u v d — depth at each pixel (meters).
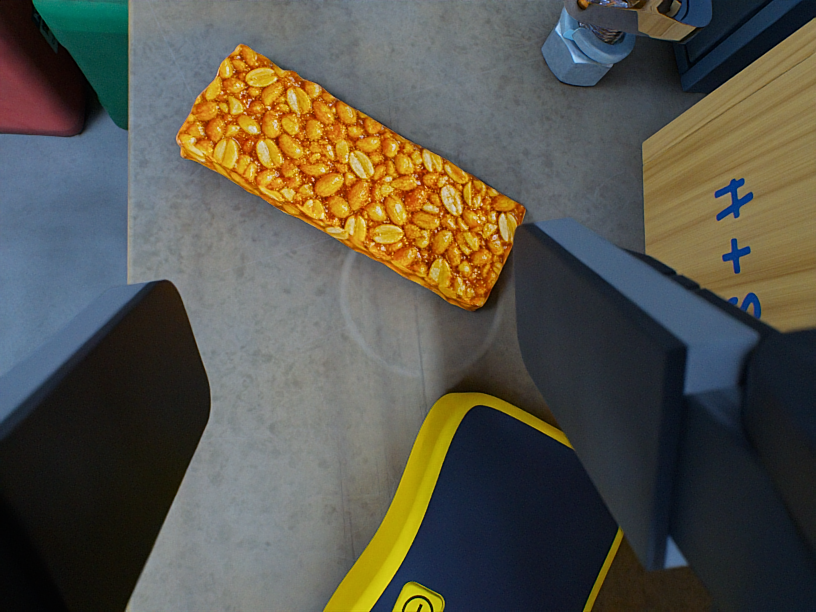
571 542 0.147
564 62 0.204
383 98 0.196
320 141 0.171
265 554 0.158
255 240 0.176
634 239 0.207
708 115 0.180
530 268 0.064
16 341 0.909
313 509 0.163
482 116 0.204
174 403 0.062
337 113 0.174
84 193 0.981
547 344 0.061
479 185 0.180
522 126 0.206
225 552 0.156
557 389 0.060
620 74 0.222
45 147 0.983
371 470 0.169
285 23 0.195
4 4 0.732
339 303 0.178
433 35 0.207
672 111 0.223
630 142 0.216
